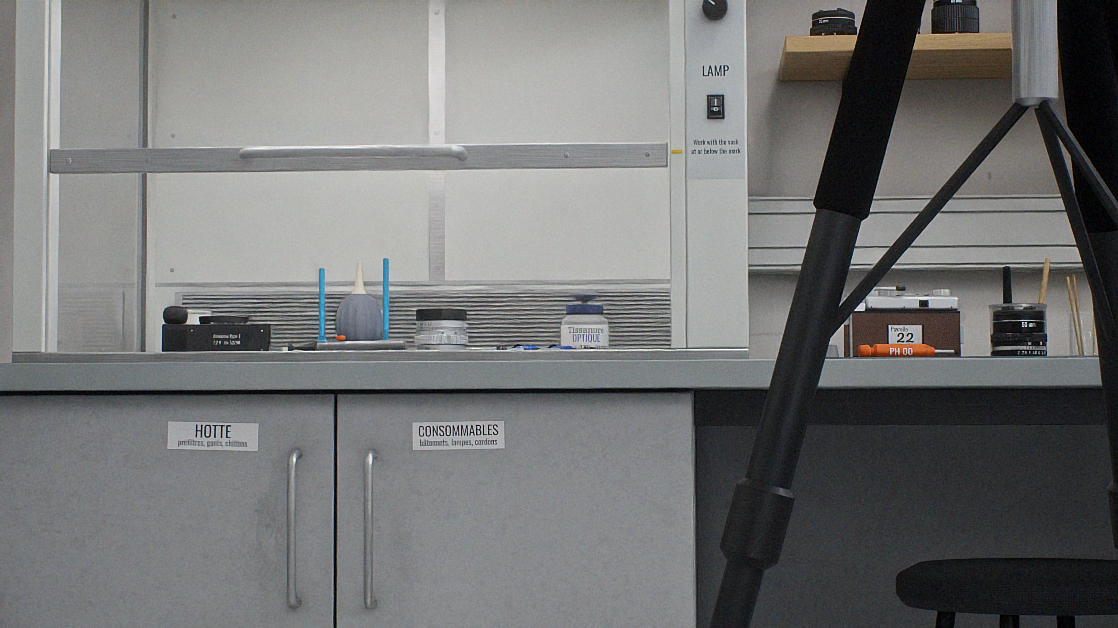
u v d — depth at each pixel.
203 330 2.659
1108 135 1.335
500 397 2.414
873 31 1.266
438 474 2.414
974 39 2.885
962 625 3.002
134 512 2.433
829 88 3.133
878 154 1.265
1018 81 1.266
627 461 2.401
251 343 2.665
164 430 2.436
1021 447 3.011
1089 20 1.324
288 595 2.380
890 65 1.263
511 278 3.020
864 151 1.260
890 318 2.671
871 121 1.261
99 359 2.476
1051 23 1.264
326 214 3.042
